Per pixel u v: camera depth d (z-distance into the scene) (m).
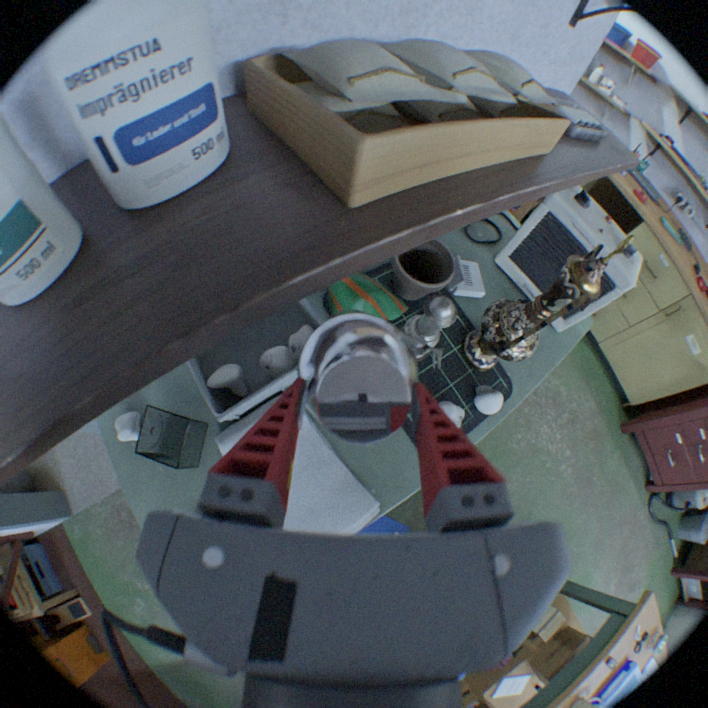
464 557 0.061
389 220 0.153
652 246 0.989
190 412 0.446
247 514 0.077
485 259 0.634
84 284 0.118
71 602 0.732
